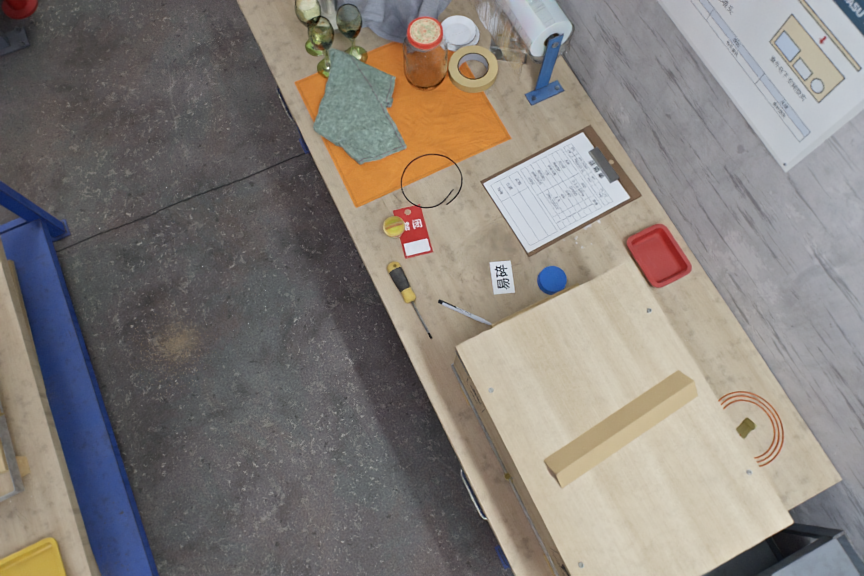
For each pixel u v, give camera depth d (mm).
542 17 1394
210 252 2325
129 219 2370
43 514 1521
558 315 1139
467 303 1425
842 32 863
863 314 1056
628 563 1010
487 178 1519
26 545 1499
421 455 2090
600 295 1150
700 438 1069
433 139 1556
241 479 2073
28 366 1634
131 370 2191
